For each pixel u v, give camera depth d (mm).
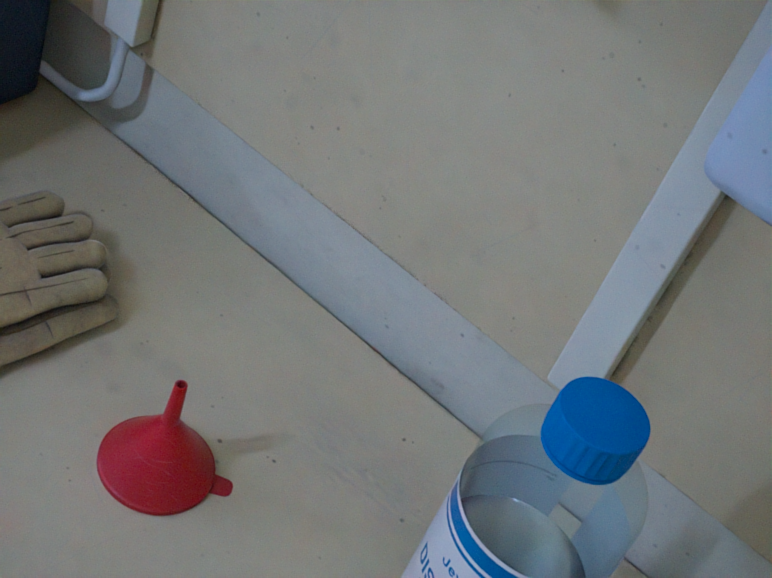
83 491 796
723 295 752
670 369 796
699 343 775
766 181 573
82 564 762
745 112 567
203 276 948
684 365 788
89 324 870
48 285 858
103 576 761
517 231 823
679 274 764
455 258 863
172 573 775
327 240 951
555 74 760
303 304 958
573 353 812
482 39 780
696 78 708
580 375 815
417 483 875
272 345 922
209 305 930
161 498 796
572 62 750
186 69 943
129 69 1005
